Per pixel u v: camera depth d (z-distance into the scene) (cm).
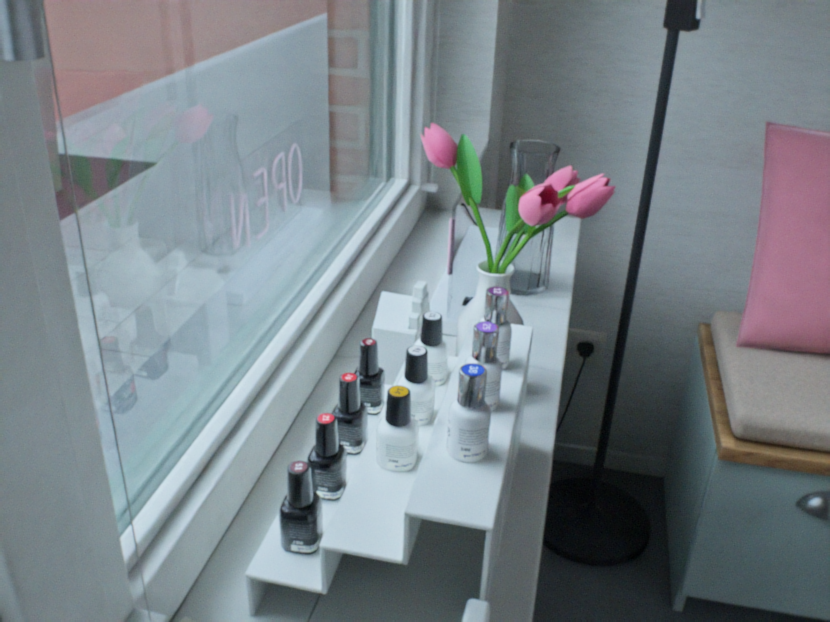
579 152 151.7
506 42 142.3
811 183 133.1
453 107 133.1
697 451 143.1
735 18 135.1
